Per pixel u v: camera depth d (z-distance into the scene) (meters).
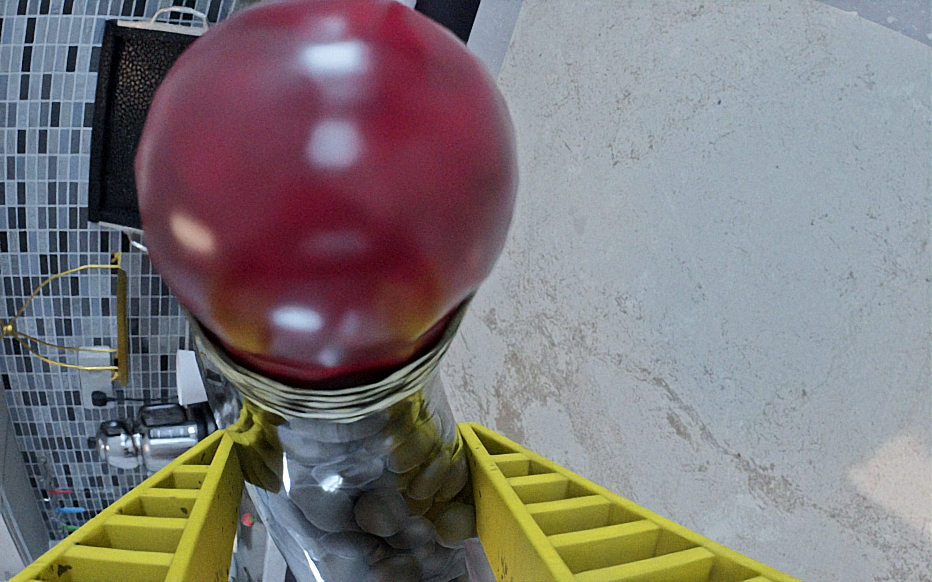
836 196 0.227
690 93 0.296
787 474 0.247
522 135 0.423
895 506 0.196
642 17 0.320
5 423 1.127
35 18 0.775
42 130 0.906
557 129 0.391
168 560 0.064
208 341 0.051
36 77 0.841
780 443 0.252
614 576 0.067
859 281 0.219
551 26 0.392
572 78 0.376
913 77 0.186
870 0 0.198
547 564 0.070
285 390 0.053
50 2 0.775
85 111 0.937
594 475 0.362
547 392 0.402
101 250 1.114
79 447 1.351
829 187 0.230
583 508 0.086
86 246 1.090
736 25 0.265
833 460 0.226
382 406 0.063
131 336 1.265
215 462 0.096
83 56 0.874
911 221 0.195
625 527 0.079
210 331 0.052
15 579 0.051
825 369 0.233
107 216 1.038
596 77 0.357
